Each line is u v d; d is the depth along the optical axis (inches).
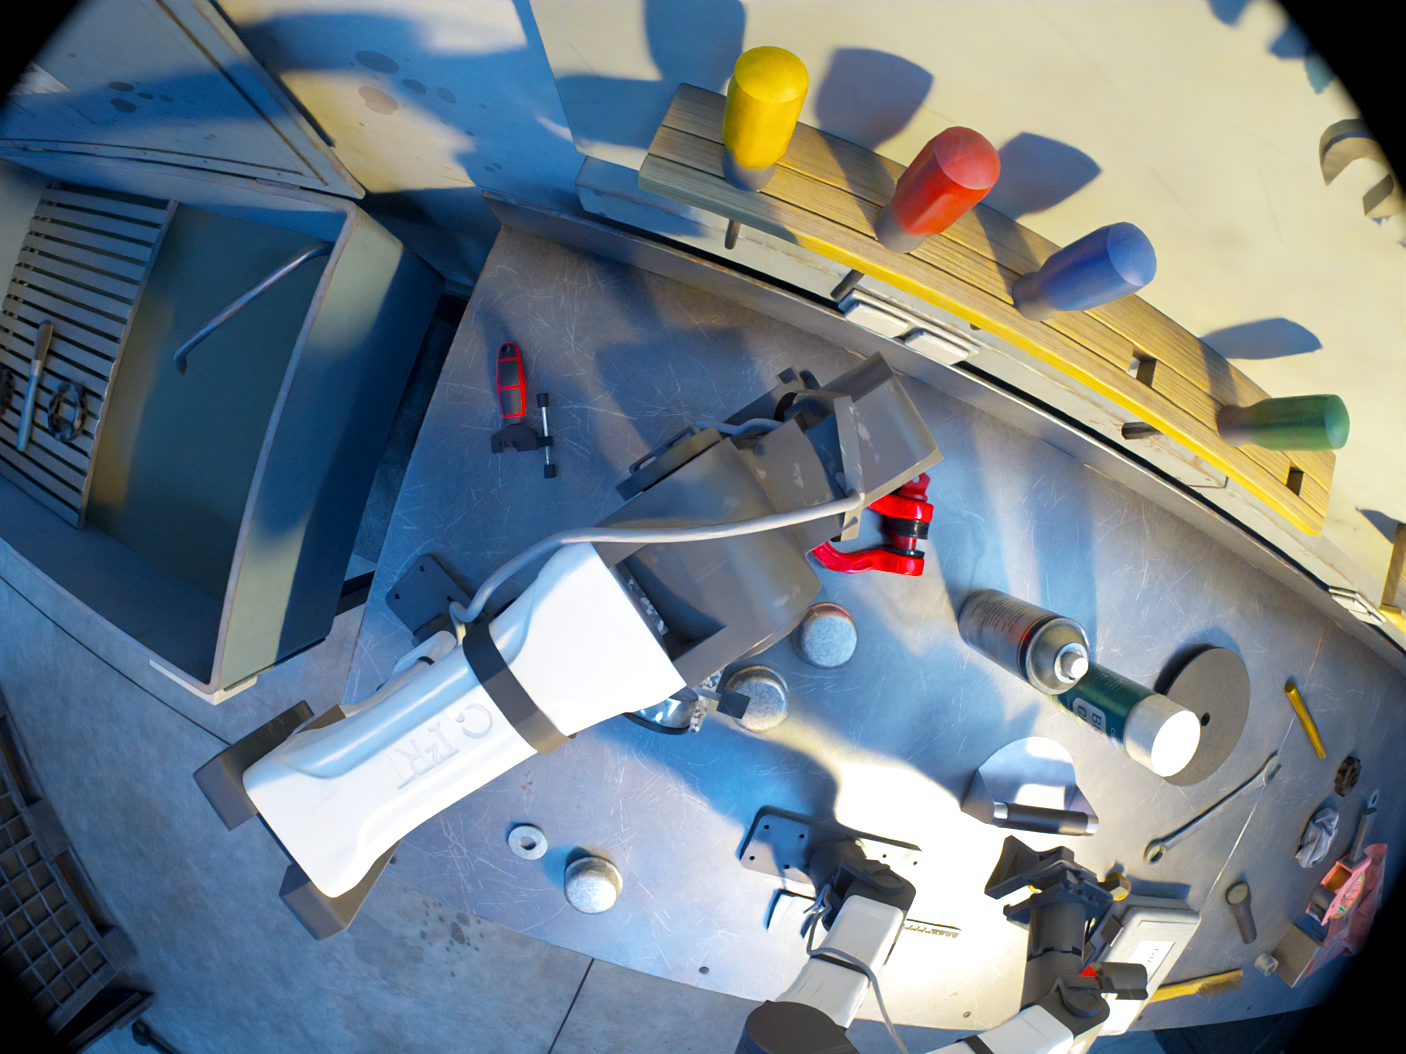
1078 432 23.87
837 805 28.64
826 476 11.73
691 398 27.27
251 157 21.89
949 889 29.08
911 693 28.25
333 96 20.35
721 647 10.18
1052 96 8.47
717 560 10.13
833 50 9.96
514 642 10.06
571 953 66.83
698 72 12.30
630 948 29.22
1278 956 29.62
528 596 10.15
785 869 28.46
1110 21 6.11
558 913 29.06
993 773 28.51
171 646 27.88
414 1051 68.47
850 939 20.97
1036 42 7.41
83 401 31.87
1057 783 28.61
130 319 32.20
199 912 67.03
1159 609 28.05
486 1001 67.52
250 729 64.78
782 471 11.90
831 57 10.20
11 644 64.19
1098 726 23.89
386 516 55.74
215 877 66.48
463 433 27.34
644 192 19.94
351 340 29.33
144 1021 69.55
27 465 32.50
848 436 11.26
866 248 13.21
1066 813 25.96
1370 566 19.01
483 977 67.20
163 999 68.83
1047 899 21.19
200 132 19.78
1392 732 29.05
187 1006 68.77
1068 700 26.44
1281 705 28.60
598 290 26.91
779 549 10.47
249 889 66.53
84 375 32.09
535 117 19.12
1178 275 11.40
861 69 10.22
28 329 31.71
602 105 15.16
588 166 19.86
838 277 20.22
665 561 10.21
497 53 15.26
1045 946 19.87
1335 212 6.30
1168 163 8.32
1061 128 9.17
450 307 41.61
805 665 28.12
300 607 33.62
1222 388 13.42
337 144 26.25
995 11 7.19
